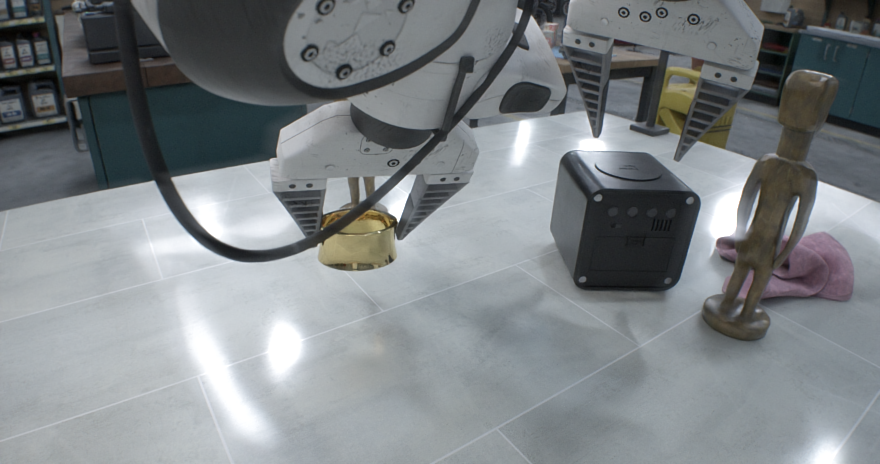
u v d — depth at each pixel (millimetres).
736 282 464
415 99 243
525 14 242
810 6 5436
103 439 326
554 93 284
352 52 152
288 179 333
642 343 447
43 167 3087
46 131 3783
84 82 974
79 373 379
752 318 461
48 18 3415
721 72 346
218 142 1203
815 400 386
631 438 352
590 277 513
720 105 369
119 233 584
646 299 509
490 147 930
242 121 1217
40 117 3663
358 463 326
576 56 402
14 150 3375
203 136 1176
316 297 489
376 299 490
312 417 358
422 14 157
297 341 431
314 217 385
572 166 533
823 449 341
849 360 430
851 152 4196
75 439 323
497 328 458
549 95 283
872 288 542
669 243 498
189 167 1185
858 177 3591
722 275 556
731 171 874
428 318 467
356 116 296
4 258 521
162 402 361
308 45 140
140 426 339
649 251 501
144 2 128
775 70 5623
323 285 508
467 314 475
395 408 369
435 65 226
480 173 808
